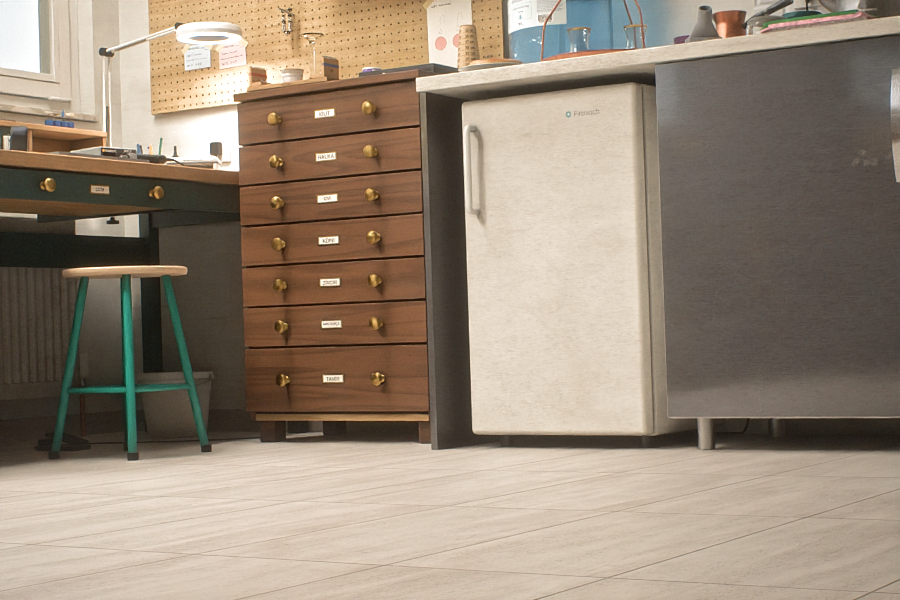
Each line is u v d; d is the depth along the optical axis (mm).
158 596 1890
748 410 3660
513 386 4035
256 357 4590
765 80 3634
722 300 3691
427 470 3499
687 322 3736
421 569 2040
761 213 3641
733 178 3675
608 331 3898
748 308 3658
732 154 3676
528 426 4013
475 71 4014
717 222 3696
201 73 5244
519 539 2300
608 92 3894
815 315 3577
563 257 3960
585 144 3927
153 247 5316
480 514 2629
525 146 4013
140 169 4398
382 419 4392
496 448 4081
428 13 4787
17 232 4868
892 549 2072
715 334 3700
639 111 3877
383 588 1897
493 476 3304
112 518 2745
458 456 3862
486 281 4074
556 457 3735
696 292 3724
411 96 4313
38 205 4368
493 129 4061
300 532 2466
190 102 5268
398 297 4338
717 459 3531
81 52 5388
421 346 4301
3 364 4879
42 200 4130
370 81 4369
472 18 4711
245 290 4610
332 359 4452
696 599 1749
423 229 4297
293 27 5049
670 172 3756
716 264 3698
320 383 4474
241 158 4615
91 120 5313
